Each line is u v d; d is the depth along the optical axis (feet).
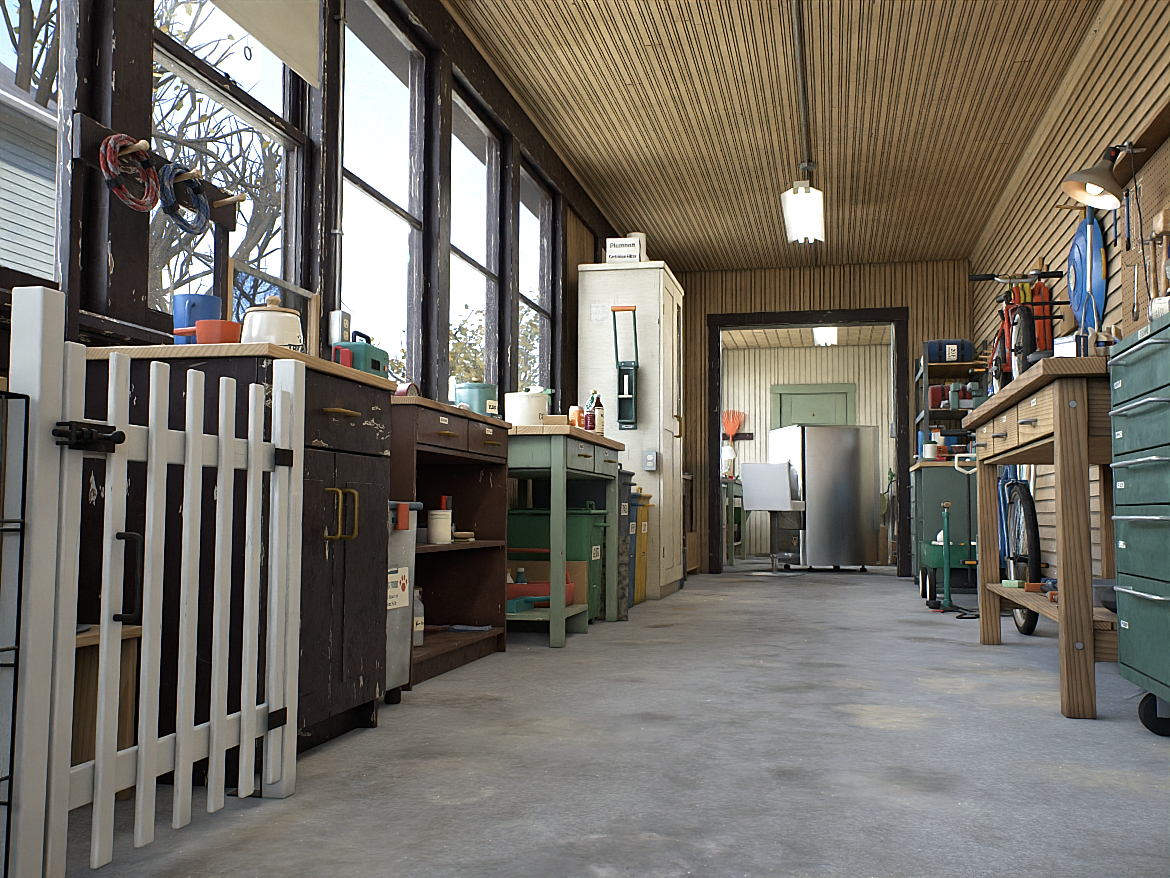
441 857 5.359
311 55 11.456
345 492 7.865
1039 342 19.373
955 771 7.230
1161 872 5.245
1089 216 15.368
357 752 7.696
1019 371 17.321
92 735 6.491
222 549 5.813
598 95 18.589
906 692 10.429
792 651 13.490
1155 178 12.905
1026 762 7.520
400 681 9.595
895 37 16.352
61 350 4.624
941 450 27.259
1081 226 16.208
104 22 8.288
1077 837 5.787
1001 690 10.608
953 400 14.459
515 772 7.109
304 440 7.323
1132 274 13.887
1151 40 13.435
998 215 25.356
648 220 26.421
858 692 10.403
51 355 4.566
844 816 6.125
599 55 16.983
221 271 8.992
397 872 5.138
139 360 7.031
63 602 4.628
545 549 15.225
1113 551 14.075
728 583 26.824
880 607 20.073
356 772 7.105
